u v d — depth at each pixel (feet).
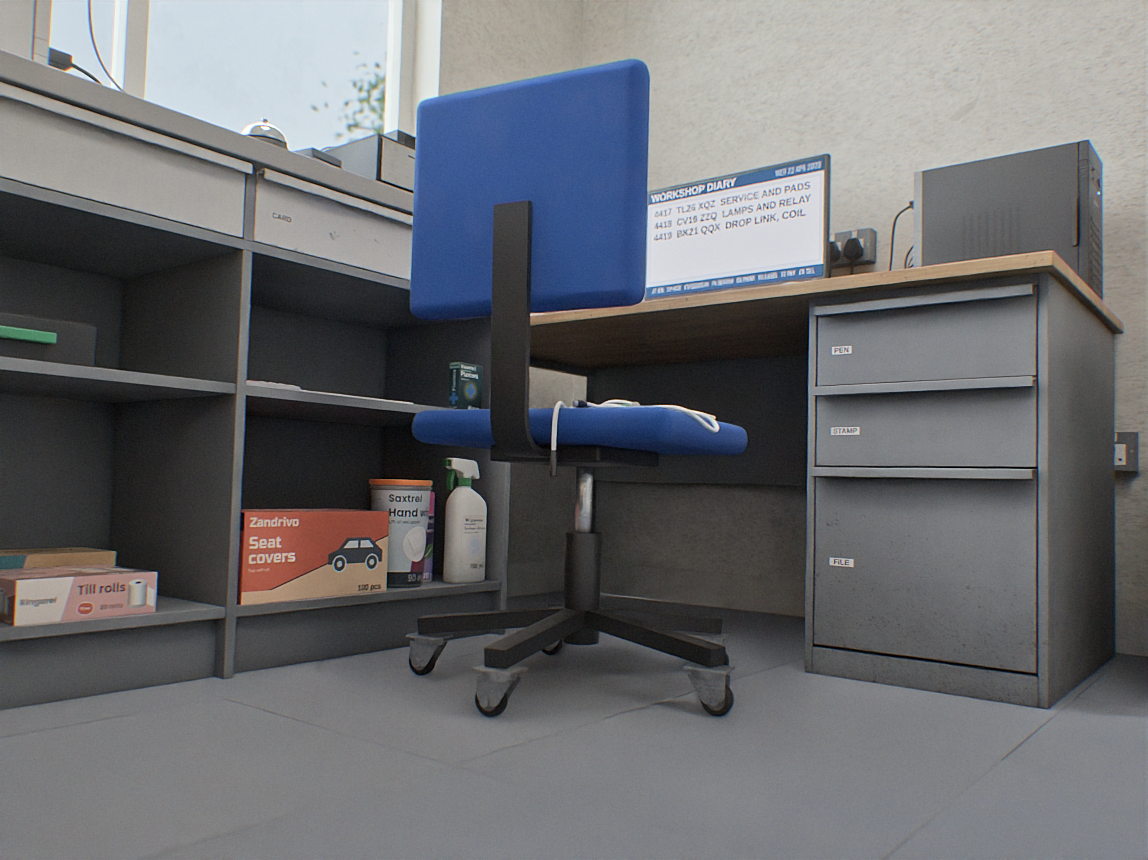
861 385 5.537
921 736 4.281
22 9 4.432
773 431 8.282
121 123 4.606
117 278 6.054
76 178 4.503
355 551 5.881
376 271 5.963
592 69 4.418
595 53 10.192
